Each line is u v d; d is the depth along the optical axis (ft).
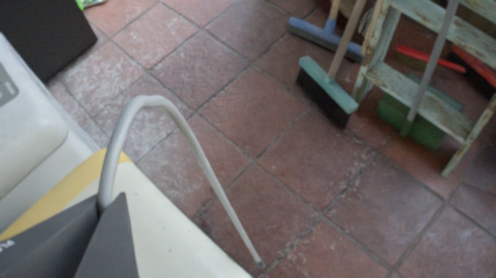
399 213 4.130
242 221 4.308
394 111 4.450
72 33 5.480
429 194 4.189
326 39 5.285
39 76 5.449
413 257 3.847
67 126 1.871
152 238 1.348
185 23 5.942
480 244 3.784
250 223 4.286
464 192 4.129
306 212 4.279
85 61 5.796
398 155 4.488
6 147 1.579
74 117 5.285
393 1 3.721
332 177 4.454
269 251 4.098
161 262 1.296
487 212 3.958
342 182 4.408
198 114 5.097
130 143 4.975
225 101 5.145
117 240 0.296
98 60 5.771
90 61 5.783
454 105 4.705
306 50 5.424
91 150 2.116
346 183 4.396
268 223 4.264
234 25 5.804
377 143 4.600
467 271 3.657
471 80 4.782
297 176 4.512
